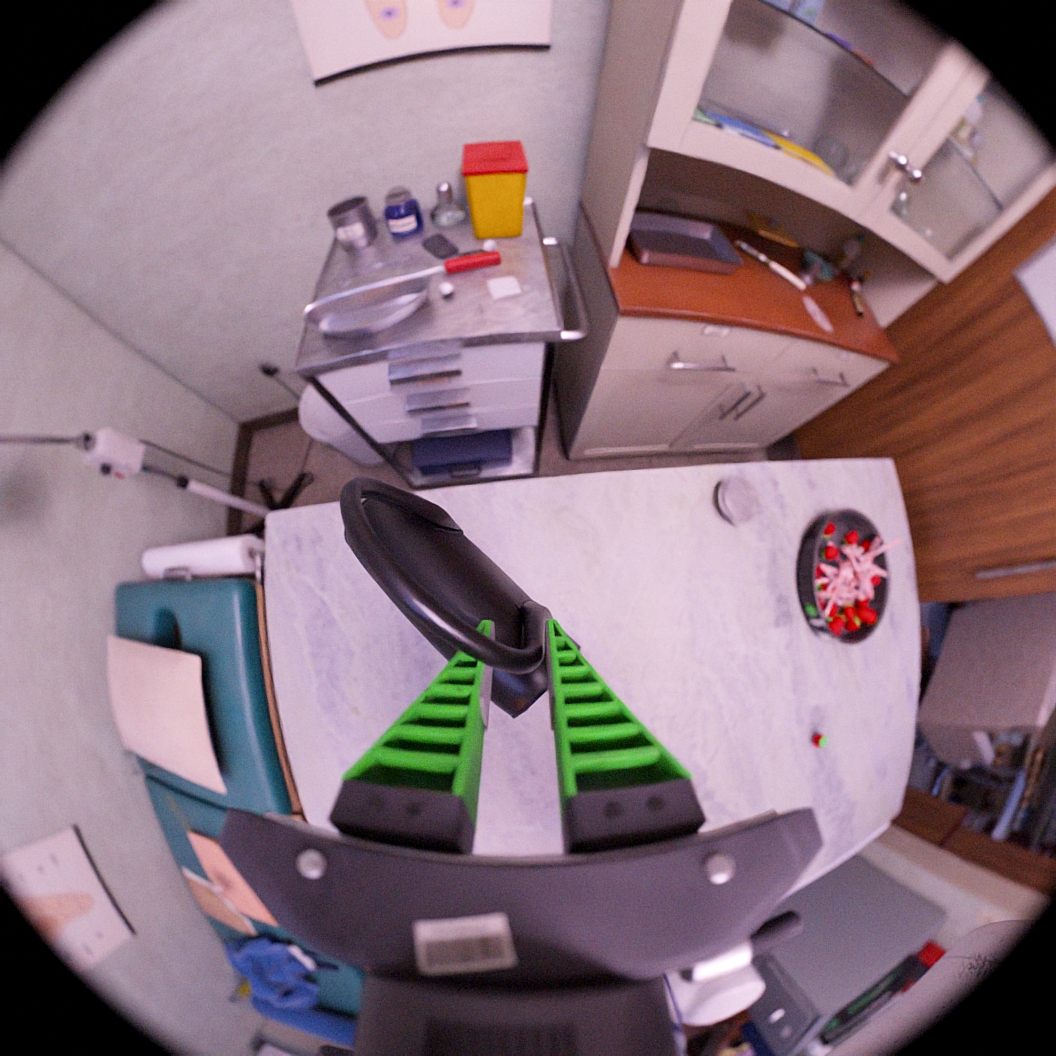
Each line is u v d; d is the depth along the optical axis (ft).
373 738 1.704
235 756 1.652
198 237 1.349
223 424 3.779
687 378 2.527
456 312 1.667
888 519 2.088
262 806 1.584
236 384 3.314
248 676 1.843
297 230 1.744
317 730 1.688
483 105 1.145
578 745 0.281
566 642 0.426
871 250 1.647
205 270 1.674
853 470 2.153
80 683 1.187
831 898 1.568
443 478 3.955
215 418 3.594
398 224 1.695
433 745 0.280
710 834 0.182
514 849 1.585
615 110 0.995
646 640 1.872
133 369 2.020
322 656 1.785
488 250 1.735
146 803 1.374
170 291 1.651
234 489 4.045
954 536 1.692
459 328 1.644
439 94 1.017
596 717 0.311
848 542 1.916
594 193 1.669
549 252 2.514
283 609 1.825
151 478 2.488
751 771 1.704
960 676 2.401
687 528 2.004
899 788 1.582
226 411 3.773
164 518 2.694
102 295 1.163
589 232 1.933
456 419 2.421
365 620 1.841
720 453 4.617
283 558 1.886
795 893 1.945
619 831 0.179
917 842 1.329
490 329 1.647
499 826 1.620
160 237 1.126
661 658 1.854
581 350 2.825
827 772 1.677
